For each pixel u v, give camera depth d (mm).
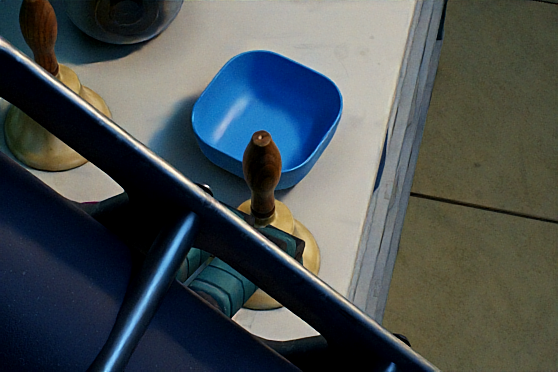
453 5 2509
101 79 1201
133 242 390
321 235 1123
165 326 354
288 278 367
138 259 365
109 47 1218
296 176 1114
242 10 1239
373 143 1168
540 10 2503
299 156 1153
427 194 2308
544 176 2326
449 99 2405
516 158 2344
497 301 2208
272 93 1181
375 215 1652
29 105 350
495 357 2159
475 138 2364
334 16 1236
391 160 1691
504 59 2448
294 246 961
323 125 1165
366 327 373
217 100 1162
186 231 357
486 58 2449
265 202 1030
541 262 2243
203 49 1217
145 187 359
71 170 1154
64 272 342
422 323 2188
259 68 1173
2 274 333
